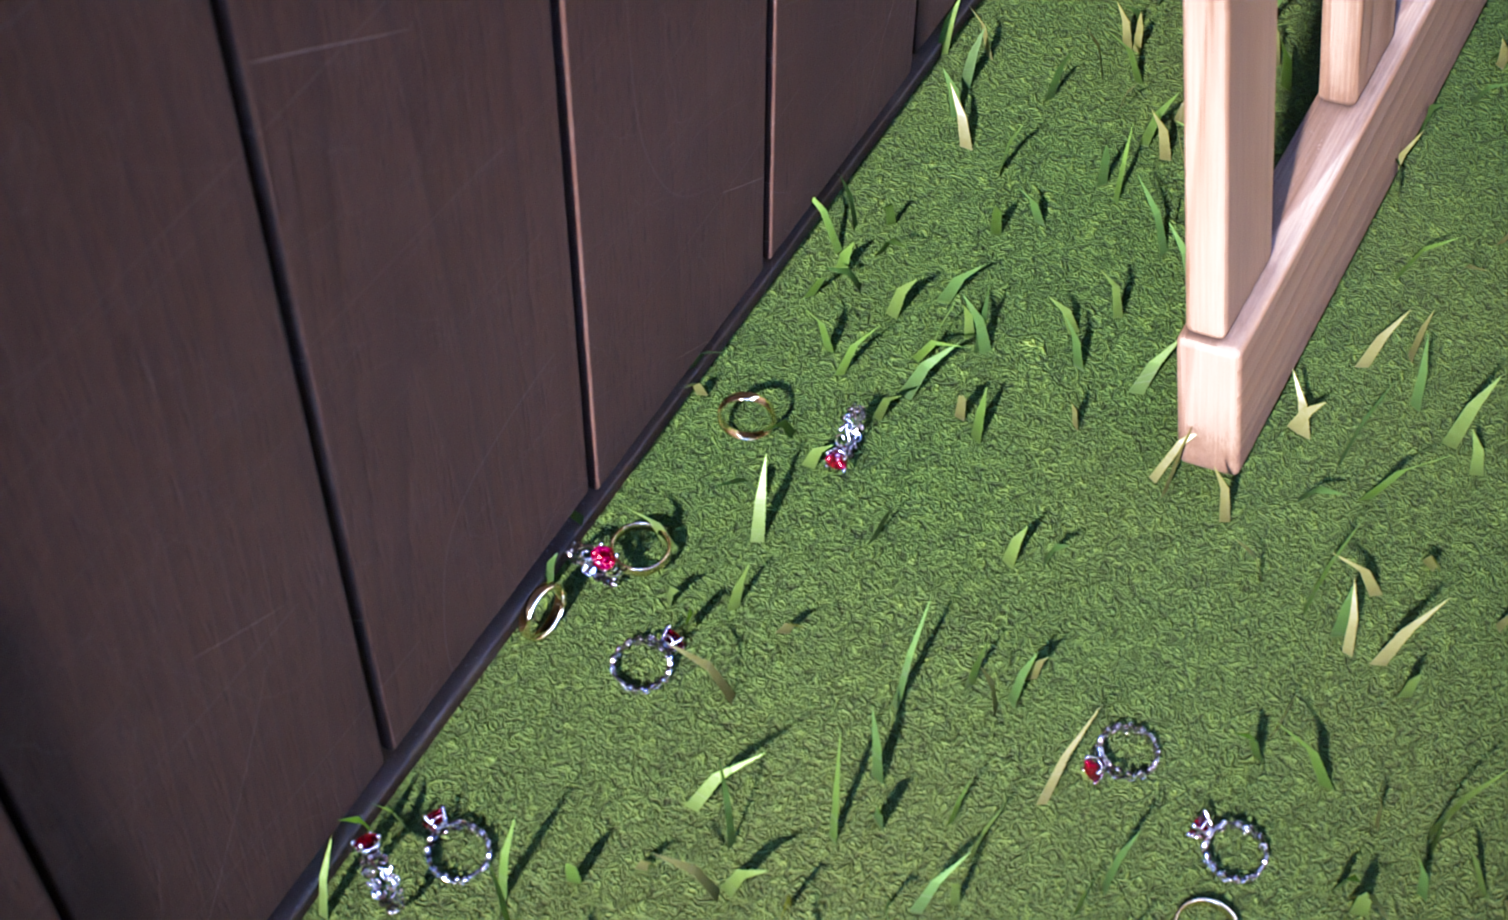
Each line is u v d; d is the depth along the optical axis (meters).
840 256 0.834
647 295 0.726
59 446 0.467
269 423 0.542
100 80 0.431
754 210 0.784
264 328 0.522
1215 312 0.726
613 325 0.711
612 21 0.623
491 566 0.700
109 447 0.484
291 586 0.585
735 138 0.741
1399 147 0.854
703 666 0.712
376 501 0.610
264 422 0.539
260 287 0.514
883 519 0.758
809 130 0.801
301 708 0.618
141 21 0.436
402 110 0.540
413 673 0.678
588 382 0.713
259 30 0.473
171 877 0.588
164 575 0.525
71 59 0.421
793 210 0.820
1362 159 0.806
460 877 0.684
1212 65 0.656
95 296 0.458
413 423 0.612
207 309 0.497
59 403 0.461
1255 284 0.751
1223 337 0.735
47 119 0.422
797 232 0.846
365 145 0.531
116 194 0.450
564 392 0.698
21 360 0.444
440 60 0.547
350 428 0.580
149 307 0.477
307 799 0.645
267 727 0.604
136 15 0.434
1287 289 0.762
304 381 0.553
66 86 0.423
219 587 0.551
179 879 0.592
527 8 0.577
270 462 0.549
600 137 0.647
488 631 0.736
